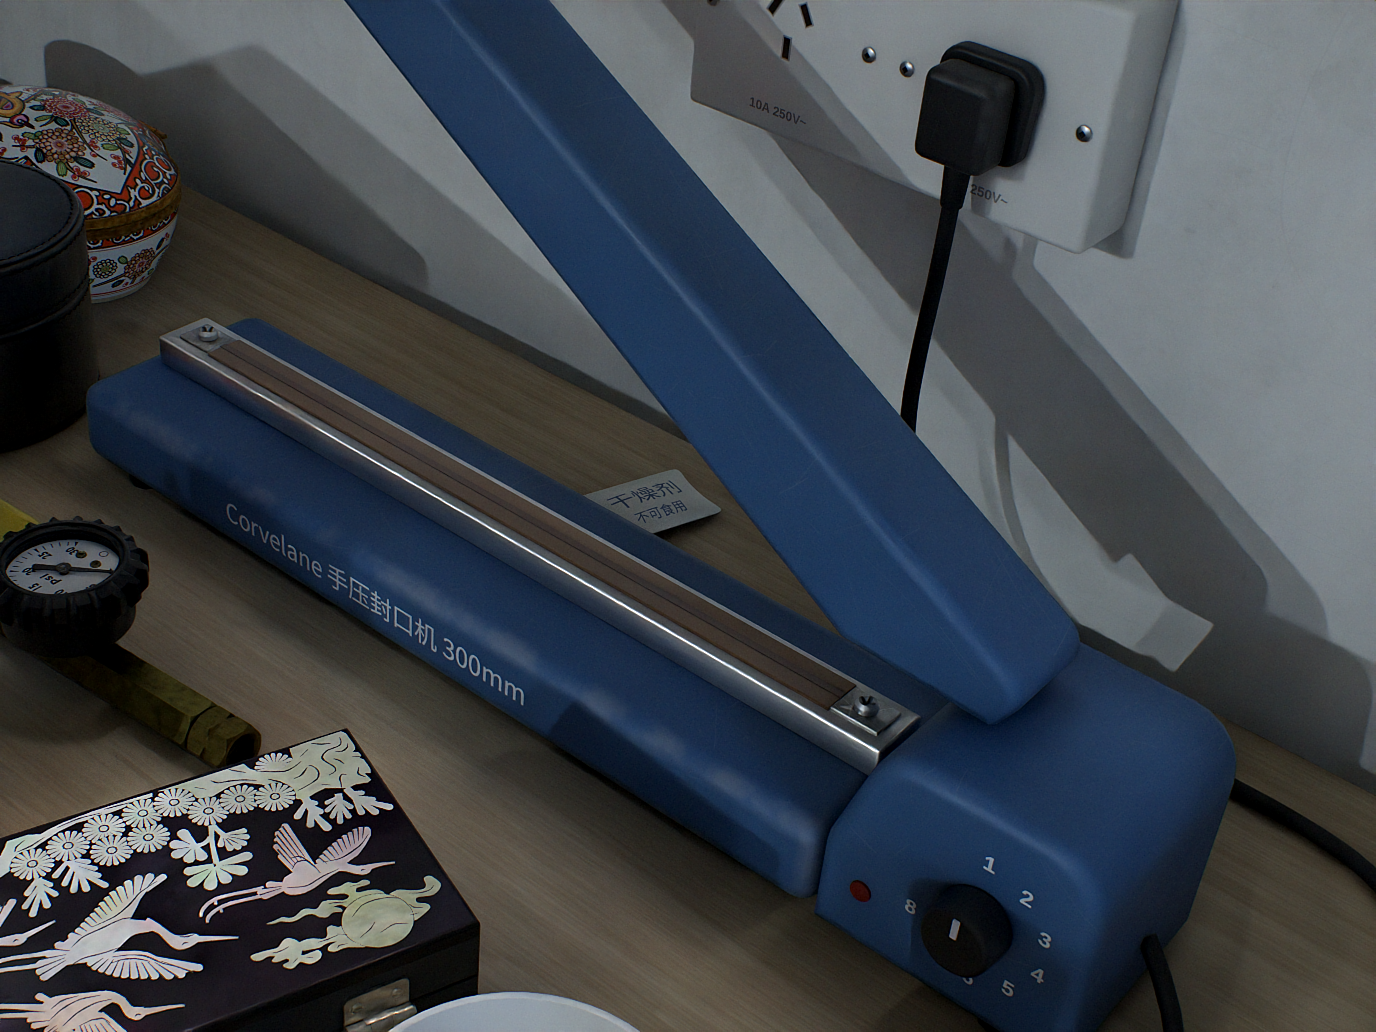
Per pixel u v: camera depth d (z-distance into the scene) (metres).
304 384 0.728
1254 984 0.591
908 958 0.566
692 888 0.603
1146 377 0.685
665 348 0.562
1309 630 0.685
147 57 0.990
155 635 0.681
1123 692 0.568
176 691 0.632
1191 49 0.623
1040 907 0.522
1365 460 0.643
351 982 0.477
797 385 0.550
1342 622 0.675
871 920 0.570
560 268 0.577
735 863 0.614
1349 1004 0.587
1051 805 0.524
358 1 0.586
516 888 0.596
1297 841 0.646
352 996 0.479
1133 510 0.712
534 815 0.624
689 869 0.610
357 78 0.891
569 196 0.562
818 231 0.753
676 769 0.600
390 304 0.894
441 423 0.739
